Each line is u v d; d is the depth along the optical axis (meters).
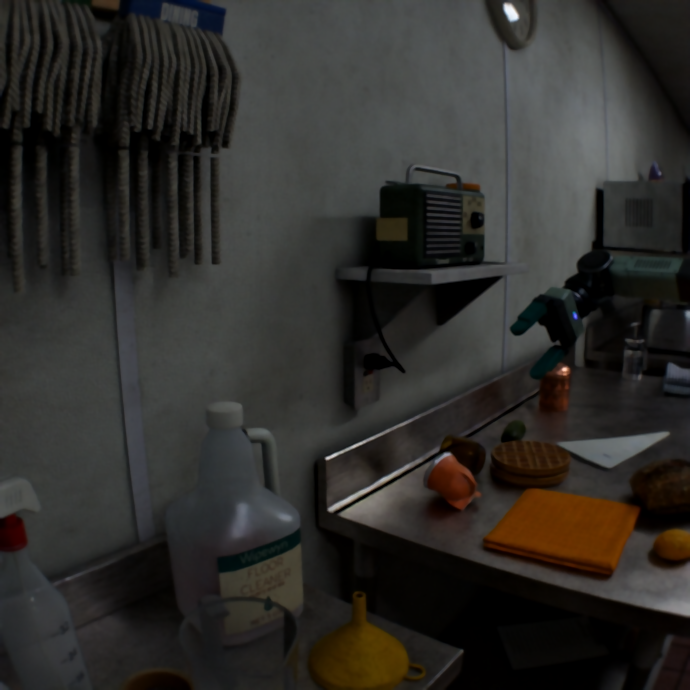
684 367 2.155
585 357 2.452
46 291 0.653
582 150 2.204
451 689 1.323
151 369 0.785
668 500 0.947
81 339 0.697
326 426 1.094
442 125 1.320
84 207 0.680
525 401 1.758
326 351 1.073
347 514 1.054
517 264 1.230
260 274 0.927
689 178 5.425
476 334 1.552
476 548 0.918
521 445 1.282
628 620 0.721
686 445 1.310
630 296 0.989
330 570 1.151
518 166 1.687
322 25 0.973
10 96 0.495
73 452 0.698
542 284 1.923
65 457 0.690
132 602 0.753
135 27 0.597
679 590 0.727
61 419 0.683
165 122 0.660
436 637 1.599
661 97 3.920
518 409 1.679
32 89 0.521
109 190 0.678
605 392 1.828
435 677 0.616
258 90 0.879
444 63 1.307
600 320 2.607
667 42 2.897
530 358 1.897
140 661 0.629
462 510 1.059
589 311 1.024
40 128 0.549
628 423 1.508
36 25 0.495
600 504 1.017
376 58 1.103
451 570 0.909
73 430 0.697
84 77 0.552
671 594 0.721
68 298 0.678
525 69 1.695
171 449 0.822
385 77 1.132
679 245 2.189
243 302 0.905
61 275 0.667
